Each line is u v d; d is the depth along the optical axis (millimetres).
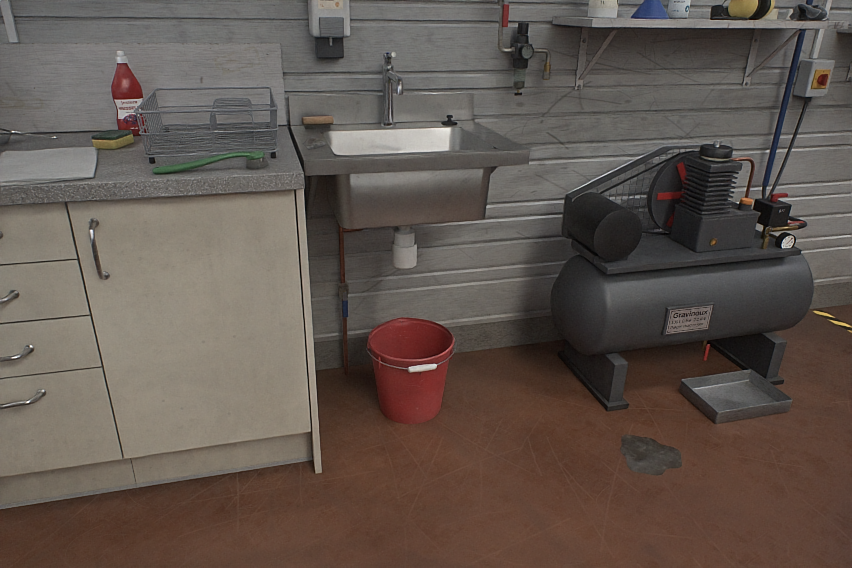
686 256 2069
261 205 1474
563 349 2506
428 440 1973
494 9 1981
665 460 1902
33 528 1624
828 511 1721
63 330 1471
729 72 2285
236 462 1818
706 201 2063
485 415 2098
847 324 2741
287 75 1908
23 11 1670
